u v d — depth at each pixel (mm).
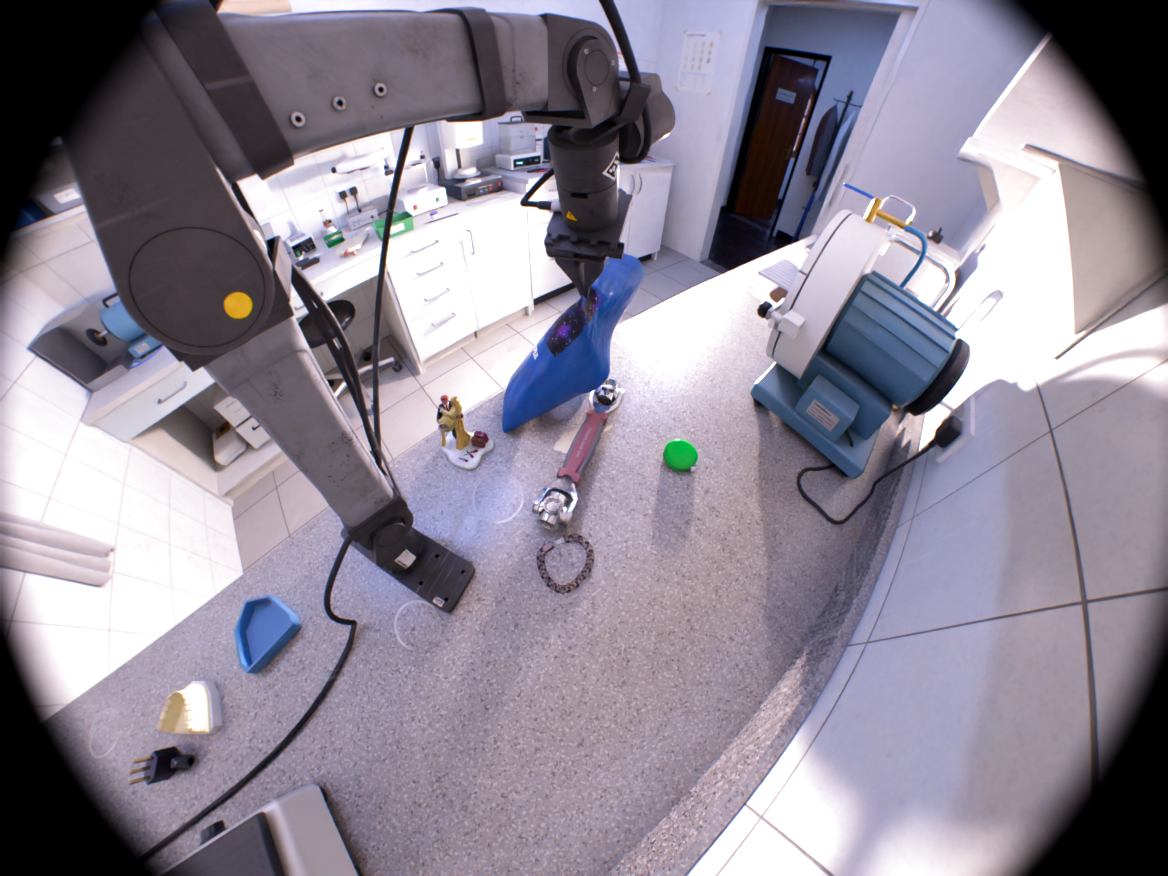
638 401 563
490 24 105
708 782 246
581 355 434
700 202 2364
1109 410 131
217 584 902
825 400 451
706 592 393
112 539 566
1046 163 170
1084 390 159
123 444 740
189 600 732
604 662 344
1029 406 219
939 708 136
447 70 114
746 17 1206
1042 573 128
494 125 1516
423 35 96
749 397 583
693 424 541
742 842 167
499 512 445
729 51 1404
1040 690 91
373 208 1334
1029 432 204
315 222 1250
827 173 2313
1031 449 192
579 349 428
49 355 542
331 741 256
